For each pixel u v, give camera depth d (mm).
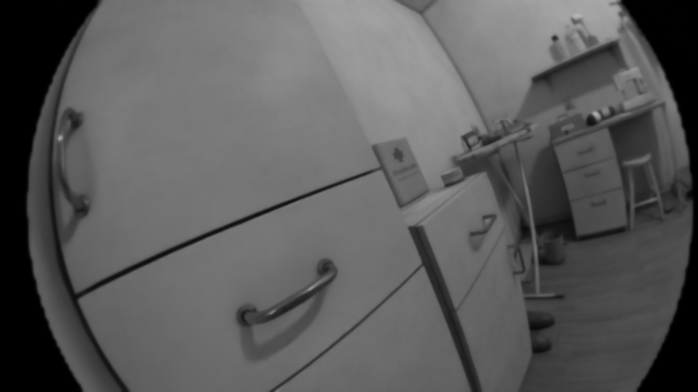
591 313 631
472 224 462
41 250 55
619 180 821
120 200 130
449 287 362
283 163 235
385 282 281
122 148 135
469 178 598
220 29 213
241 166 206
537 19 1046
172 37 171
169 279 145
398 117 947
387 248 296
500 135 900
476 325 396
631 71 559
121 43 126
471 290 406
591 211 1021
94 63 104
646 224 713
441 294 373
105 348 88
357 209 281
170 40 170
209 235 194
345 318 235
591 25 732
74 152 98
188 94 182
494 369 420
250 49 236
